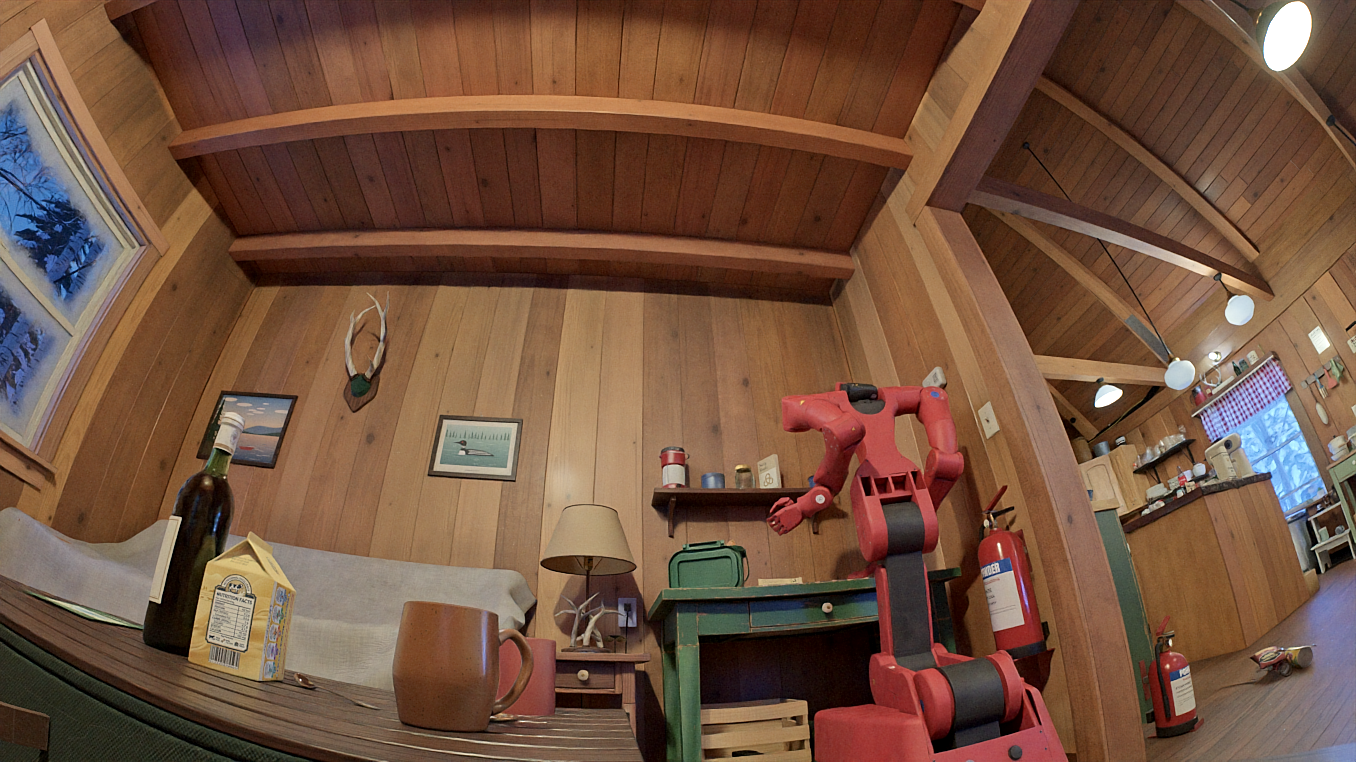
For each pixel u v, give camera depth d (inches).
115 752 4.72
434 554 73.41
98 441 51.34
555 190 90.10
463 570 69.08
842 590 55.23
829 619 54.99
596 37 65.60
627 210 95.25
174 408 71.53
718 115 74.99
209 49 52.75
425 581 66.49
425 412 86.82
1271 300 109.61
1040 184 175.86
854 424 50.97
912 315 80.69
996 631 46.15
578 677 51.79
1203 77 101.02
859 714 38.77
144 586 33.67
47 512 38.81
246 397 81.57
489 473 82.21
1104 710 34.20
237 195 79.43
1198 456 143.97
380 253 92.39
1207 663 57.62
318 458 78.37
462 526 76.74
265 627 13.83
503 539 76.70
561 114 71.37
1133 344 172.86
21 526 29.98
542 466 84.60
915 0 59.14
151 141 56.16
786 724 57.55
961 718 30.27
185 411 74.85
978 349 62.32
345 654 36.03
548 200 91.97
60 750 4.05
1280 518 70.65
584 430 89.43
